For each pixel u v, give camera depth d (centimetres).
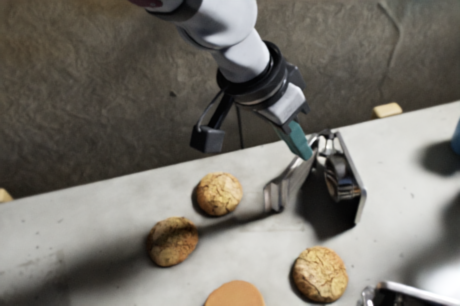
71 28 58.6
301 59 73.4
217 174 63.1
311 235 58.1
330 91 81.5
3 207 64.0
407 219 58.8
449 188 61.8
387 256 55.4
